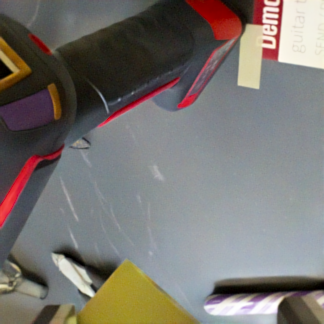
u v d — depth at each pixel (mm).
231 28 272
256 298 334
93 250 418
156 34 245
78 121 218
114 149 371
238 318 360
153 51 240
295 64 281
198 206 347
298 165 299
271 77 291
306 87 282
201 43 260
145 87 243
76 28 354
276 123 298
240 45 294
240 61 297
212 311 353
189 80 280
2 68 176
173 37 250
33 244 458
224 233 343
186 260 368
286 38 279
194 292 374
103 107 226
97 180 390
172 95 293
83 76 216
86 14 346
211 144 326
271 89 293
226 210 336
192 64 265
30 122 170
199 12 266
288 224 315
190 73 273
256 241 331
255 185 318
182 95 291
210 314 373
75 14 351
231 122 313
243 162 318
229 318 364
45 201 431
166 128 341
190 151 336
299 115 289
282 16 276
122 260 404
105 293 137
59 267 435
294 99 288
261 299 331
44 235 446
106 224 400
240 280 348
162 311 123
